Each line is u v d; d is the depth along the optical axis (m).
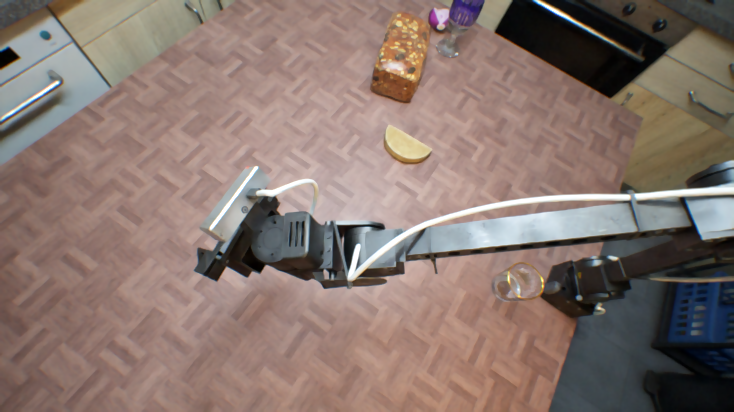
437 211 0.851
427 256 0.411
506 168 0.936
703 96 1.283
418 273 0.779
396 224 0.820
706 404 1.262
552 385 0.726
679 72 1.267
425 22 0.954
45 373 0.603
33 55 0.799
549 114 1.043
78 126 0.797
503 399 0.700
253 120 0.875
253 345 0.670
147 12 0.981
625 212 0.340
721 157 1.412
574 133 1.027
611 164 1.000
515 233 0.367
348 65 0.999
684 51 1.211
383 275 0.434
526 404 0.703
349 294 0.737
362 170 0.865
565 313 0.790
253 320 0.688
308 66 0.974
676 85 1.304
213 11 1.180
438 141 0.938
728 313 1.608
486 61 1.094
